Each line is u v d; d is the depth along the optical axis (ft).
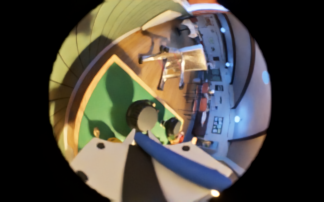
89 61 1.222
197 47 3.689
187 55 4.201
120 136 0.762
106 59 2.119
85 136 0.400
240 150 3.015
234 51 5.898
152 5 0.648
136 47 3.113
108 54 2.126
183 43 8.075
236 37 2.910
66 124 0.710
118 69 0.711
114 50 2.284
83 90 1.562
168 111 1.549
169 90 5.660
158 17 1.824
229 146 7.286
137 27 2.312
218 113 12.567
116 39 1.854
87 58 0.968
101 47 1.311
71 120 1.048
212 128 11.887
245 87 4.897
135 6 0.443
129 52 2.880
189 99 9.666
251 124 2.749
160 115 1.351
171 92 5.900
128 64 2.968
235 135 6.778
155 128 1.266
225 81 14.324
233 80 11.290
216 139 10.134
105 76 0.605
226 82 14.017
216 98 14.391
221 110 12.374
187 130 10.494
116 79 0.711
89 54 0.933
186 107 8.911
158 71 4.572
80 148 0.288
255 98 2.562
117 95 0.740
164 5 0.813
